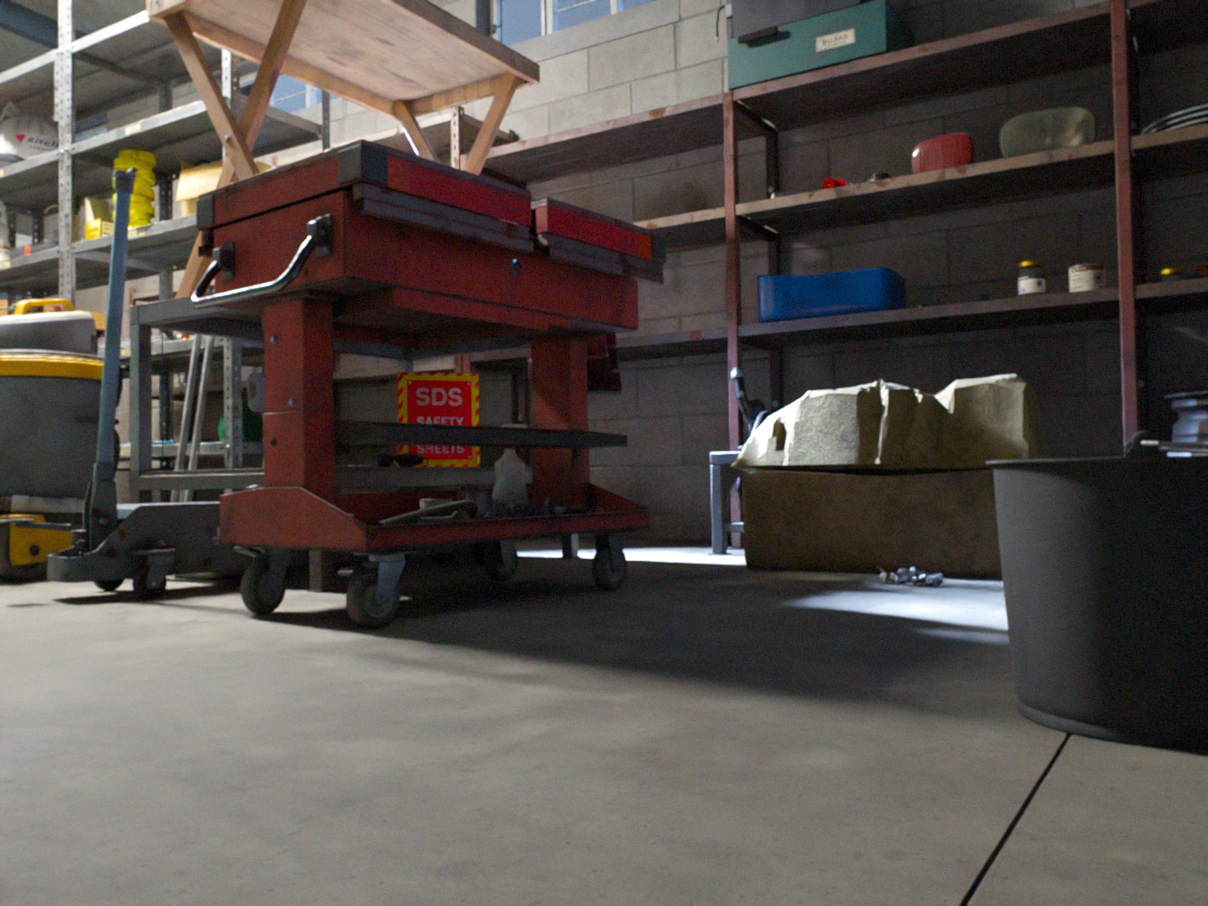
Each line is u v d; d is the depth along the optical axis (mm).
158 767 907
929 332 3496
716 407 3953
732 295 3462
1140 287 2799
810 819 744
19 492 2794
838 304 3301
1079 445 3255
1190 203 3098
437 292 1871
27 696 1221
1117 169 2831
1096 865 650
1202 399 2760
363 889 629
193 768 902
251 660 1445
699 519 3987
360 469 2427
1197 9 2873
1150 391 3152
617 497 2368
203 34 2922
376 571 1735
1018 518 1016
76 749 973
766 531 2687
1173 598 911
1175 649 912
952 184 3188
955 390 2569
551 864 665
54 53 3584
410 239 1820
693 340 3546
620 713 1087
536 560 3117
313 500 1765
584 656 1435
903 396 2649
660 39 4112
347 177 1696
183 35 2745
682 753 926
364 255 1737
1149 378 3151
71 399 2869
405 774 874
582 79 4317
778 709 1094
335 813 774
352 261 1717
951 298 3478
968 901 608
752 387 3873
